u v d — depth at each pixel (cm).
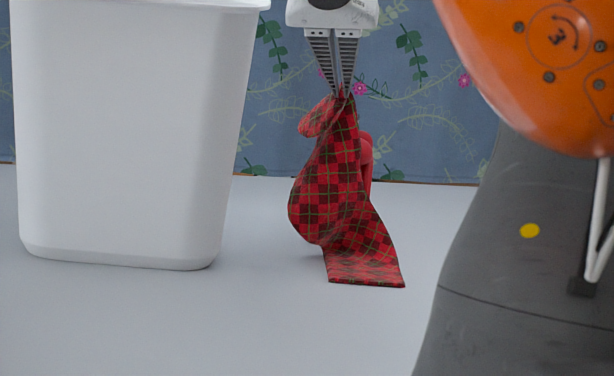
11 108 191.9
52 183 142.9
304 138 202.7
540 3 72.2
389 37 201.7
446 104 205.6
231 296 139.3
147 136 141.3
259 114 199.0
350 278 148.1
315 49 142.4
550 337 80.0
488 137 209.8
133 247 145.0
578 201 84.8
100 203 143.5
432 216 185.0
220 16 137.8
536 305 80.3
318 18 137.0
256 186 193.2
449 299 85.2
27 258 145.8
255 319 132.5
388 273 151.6
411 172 207.5
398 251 164.3
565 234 83.0
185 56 138.8
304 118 154.2
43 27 137.9
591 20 71.3
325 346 126.5
